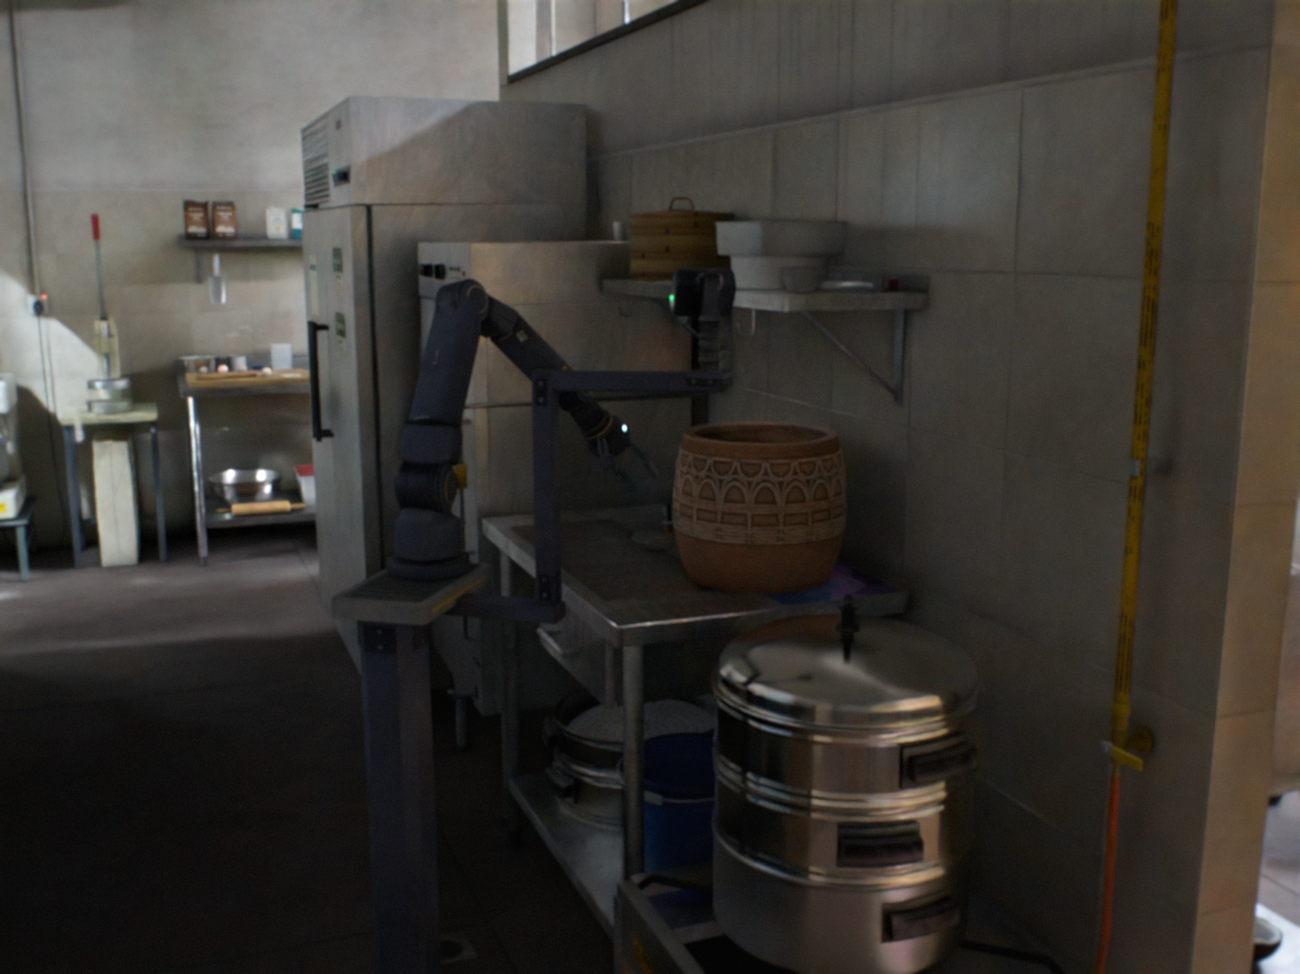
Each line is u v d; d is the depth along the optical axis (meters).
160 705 4.257
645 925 2.105
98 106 6.174
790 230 2.453
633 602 2.404
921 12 2.330
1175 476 1.821
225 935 2.844
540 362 2.254
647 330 3.257
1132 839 1.955
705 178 3.252
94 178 6.223
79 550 6.010
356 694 4.362
